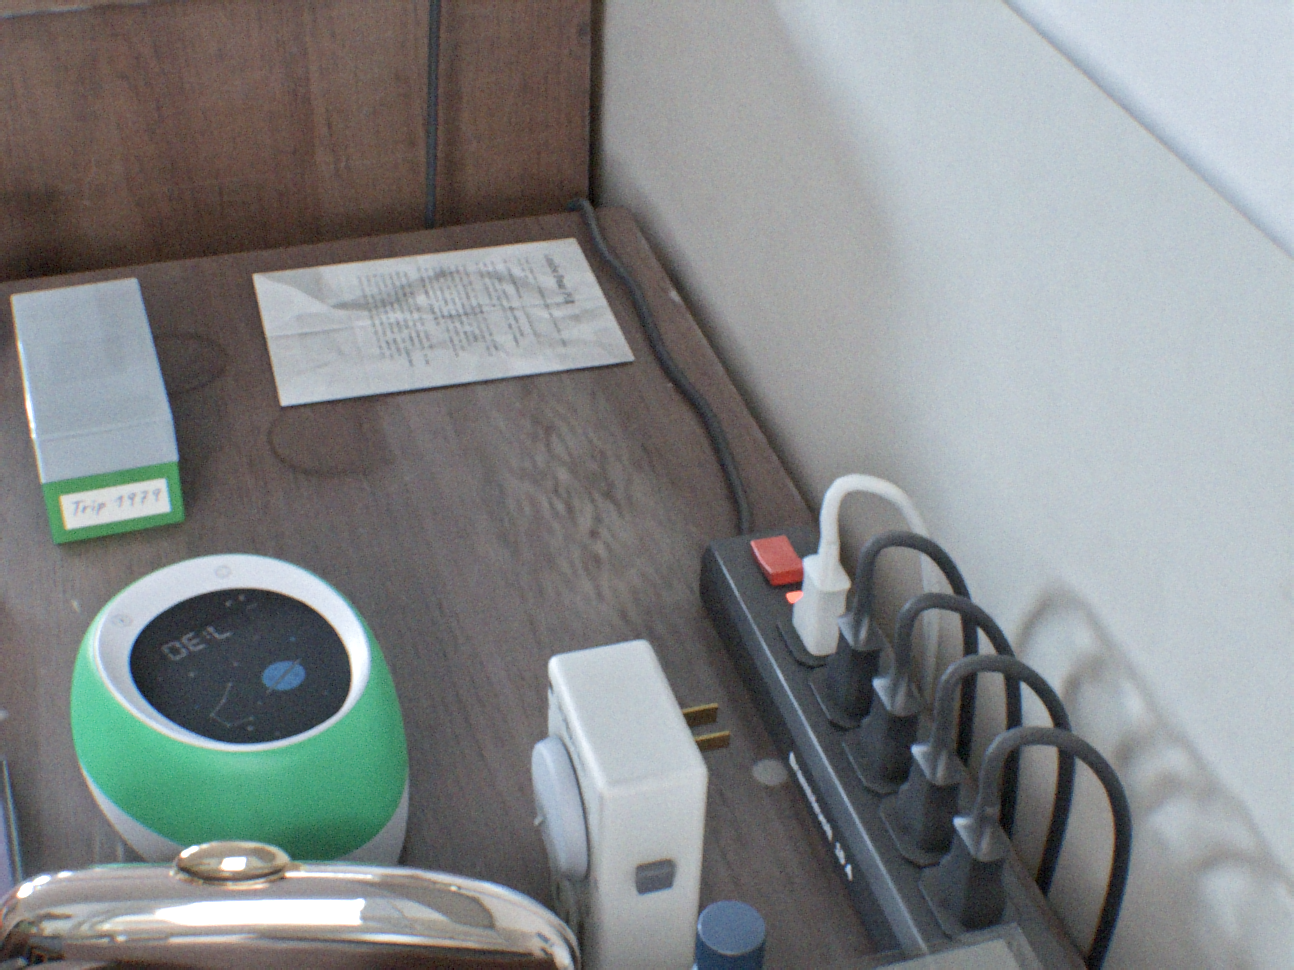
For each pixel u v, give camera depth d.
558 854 0.621
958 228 0.731
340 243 1.050
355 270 1.023
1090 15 0.111
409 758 0.735
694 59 1.012
